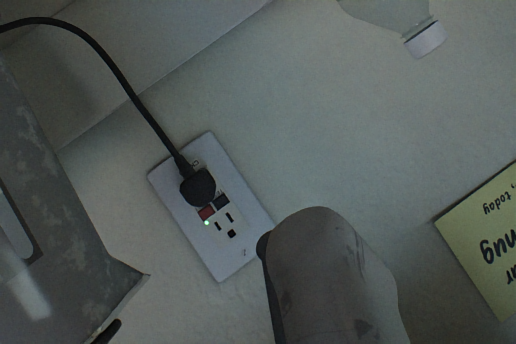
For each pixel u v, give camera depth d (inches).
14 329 13.14
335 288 3.16
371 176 24.50
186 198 23.09
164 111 24.52
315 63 24.95
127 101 24.19
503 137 24.86
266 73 24.83
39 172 14.92
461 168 24.66
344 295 3.11
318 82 24.86
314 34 25.08
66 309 13.82
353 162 24.54
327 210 3.55
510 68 25.20
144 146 24.33
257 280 23.89
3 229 13.59
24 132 15.18
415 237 24.28
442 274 24.15
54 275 13.94
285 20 25.11
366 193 24.42
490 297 24.05
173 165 24.08
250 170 24.37
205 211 23.76
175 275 23.81
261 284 23.88
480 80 25.10
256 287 23.86
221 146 24.44
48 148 15.99
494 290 24.08
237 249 23.79
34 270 13.69
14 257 13.52
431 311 23.98
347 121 24.72
